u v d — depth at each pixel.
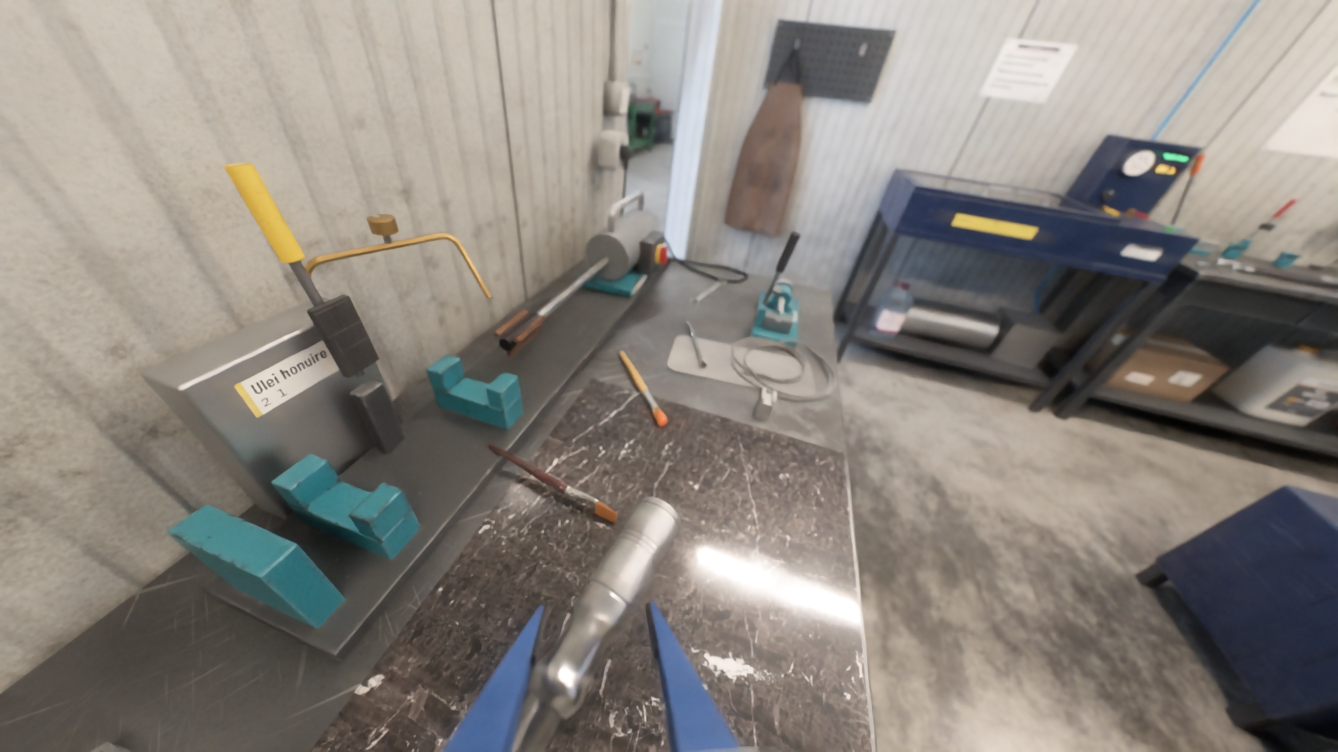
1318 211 1.872
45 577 0.332
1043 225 1.762
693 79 2.060
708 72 2.023
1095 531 1.627
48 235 0.290
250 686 0.329
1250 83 1.727
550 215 0.929
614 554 0.196
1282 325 2.140
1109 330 1.906
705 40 1.955
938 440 1.972
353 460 0.492
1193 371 2.012
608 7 0.931
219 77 0.352
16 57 0.260
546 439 0.571
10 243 0.276
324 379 0.430
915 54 1.998
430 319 0.661
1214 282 1.701
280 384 0.388
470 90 0.615
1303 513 1.108
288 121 0.407
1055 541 1.569
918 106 2.104
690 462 0.565
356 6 0.438
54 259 0.295
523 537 0.452
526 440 0.568
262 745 0.303
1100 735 1.083
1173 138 1.886
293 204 0.431
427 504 0.453
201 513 0.319
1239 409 2.089
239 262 0.399
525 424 0.566
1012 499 1.718
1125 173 1.829
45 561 0.329
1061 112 1.953
